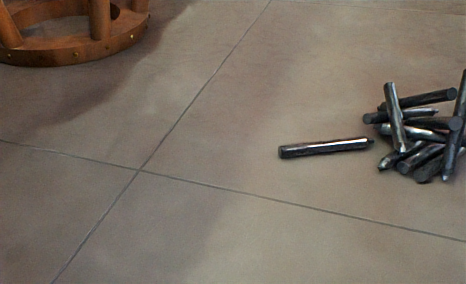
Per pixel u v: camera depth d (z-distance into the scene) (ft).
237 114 1.673
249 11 2.593
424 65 1.943
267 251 1.131
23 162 1.480
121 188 1.352
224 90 1.829
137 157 1.478
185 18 2.539
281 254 1.121
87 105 1.772
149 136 1.576
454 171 1.357
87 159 1.479
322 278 1.058
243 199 1.292
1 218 1.267
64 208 1.290
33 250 1.164
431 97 1.382
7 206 1.307
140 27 2.237
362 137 1.446
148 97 1.806
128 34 2.154
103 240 1.183
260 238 1.167
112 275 1.089
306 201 1.275
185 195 1.315
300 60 2.032
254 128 1.591
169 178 1.382
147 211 1.267
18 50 2.009
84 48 2.036
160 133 1.589
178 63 2.056
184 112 1.700
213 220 1.227
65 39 2.081
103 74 1.994
